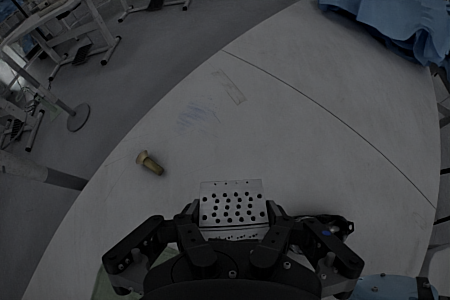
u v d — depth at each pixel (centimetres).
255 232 13.2
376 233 24.5
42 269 18.9
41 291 16.9
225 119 31.7
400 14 32.9
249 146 29.9
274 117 32.1
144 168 28.1
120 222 24.6
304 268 6.6
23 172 24.2
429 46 32.8
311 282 5.6
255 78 35.5
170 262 7.0
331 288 5.8
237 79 35.2
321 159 29.4
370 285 10.2
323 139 30.9
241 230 13.3
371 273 21.8
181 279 6.0
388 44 45.2
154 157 28.8
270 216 13.7
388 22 35.9
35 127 110.6
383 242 23.7
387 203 26.4
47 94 79.5
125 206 25.6
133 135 30.2
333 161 29.3
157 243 10.7
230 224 13.7
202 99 33.2
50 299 16.7
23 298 14.8
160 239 10.8
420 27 30.2
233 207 14.7
